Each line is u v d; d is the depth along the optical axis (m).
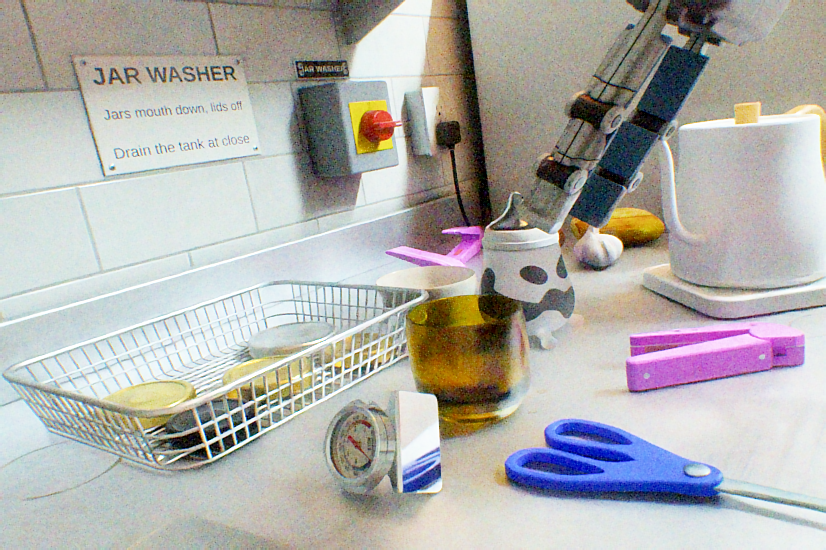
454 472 0.401
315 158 0.884
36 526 0.393
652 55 0.338
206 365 0.629
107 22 0.665
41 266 0.631
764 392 0.459
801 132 0.585
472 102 1.180
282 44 0.839
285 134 0.852
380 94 0.889
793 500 0.325
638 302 0.685
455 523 0.352
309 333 0.643
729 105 0.920
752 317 0.606
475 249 0.985
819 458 0.374
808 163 0.595
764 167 0.591
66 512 0.405
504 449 0.422
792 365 0.496
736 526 0.325
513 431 0.444
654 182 1.010
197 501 0.401
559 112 1.058
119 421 0.431
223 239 0.789
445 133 1.032
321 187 0.907
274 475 0.421
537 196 0.379
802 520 0.324
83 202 0.658
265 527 0.367
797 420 0.417
